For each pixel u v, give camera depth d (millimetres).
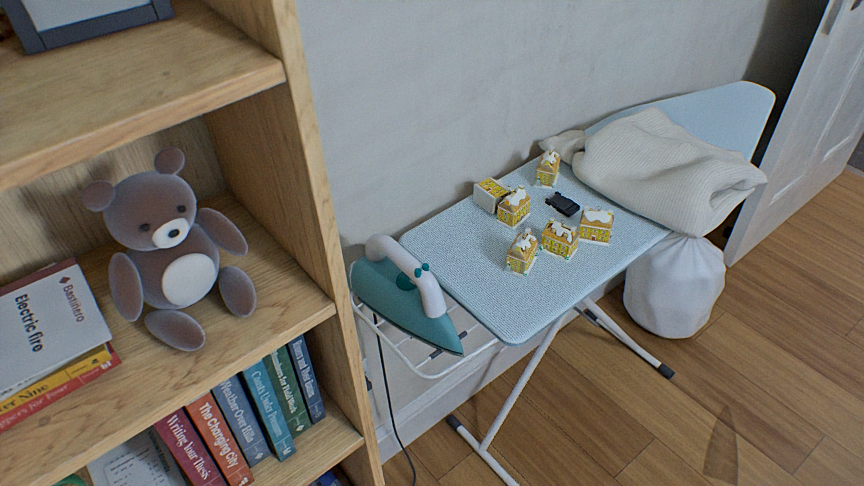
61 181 761
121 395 674
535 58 1274
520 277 1147
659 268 1901
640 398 1924
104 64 537
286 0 503
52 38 548
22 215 753
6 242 758
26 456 627
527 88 1311
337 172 1088
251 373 806
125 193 633
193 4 619
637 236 1216
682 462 1776
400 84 1073
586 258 1177
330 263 710
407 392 1693
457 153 1276
